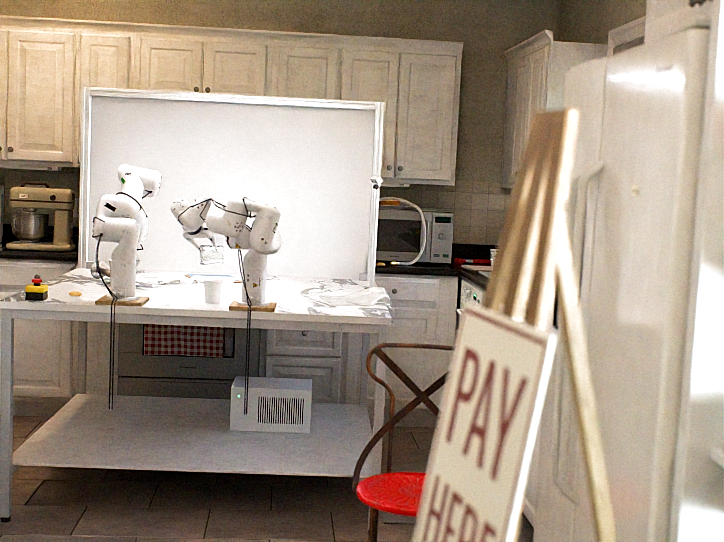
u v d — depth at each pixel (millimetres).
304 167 5116
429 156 5778
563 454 2538
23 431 5224
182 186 5099
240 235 3766
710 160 1940
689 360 1995
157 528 3944
